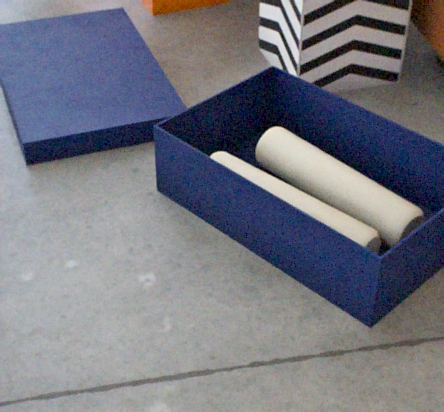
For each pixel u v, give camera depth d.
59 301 0.812
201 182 0.882
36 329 0.783
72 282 0.833
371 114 0.926
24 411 0.710
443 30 1.072
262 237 0.847
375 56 1.109
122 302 0.812
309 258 0.807
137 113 1.023
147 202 0.935
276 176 0.971
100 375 0.740
